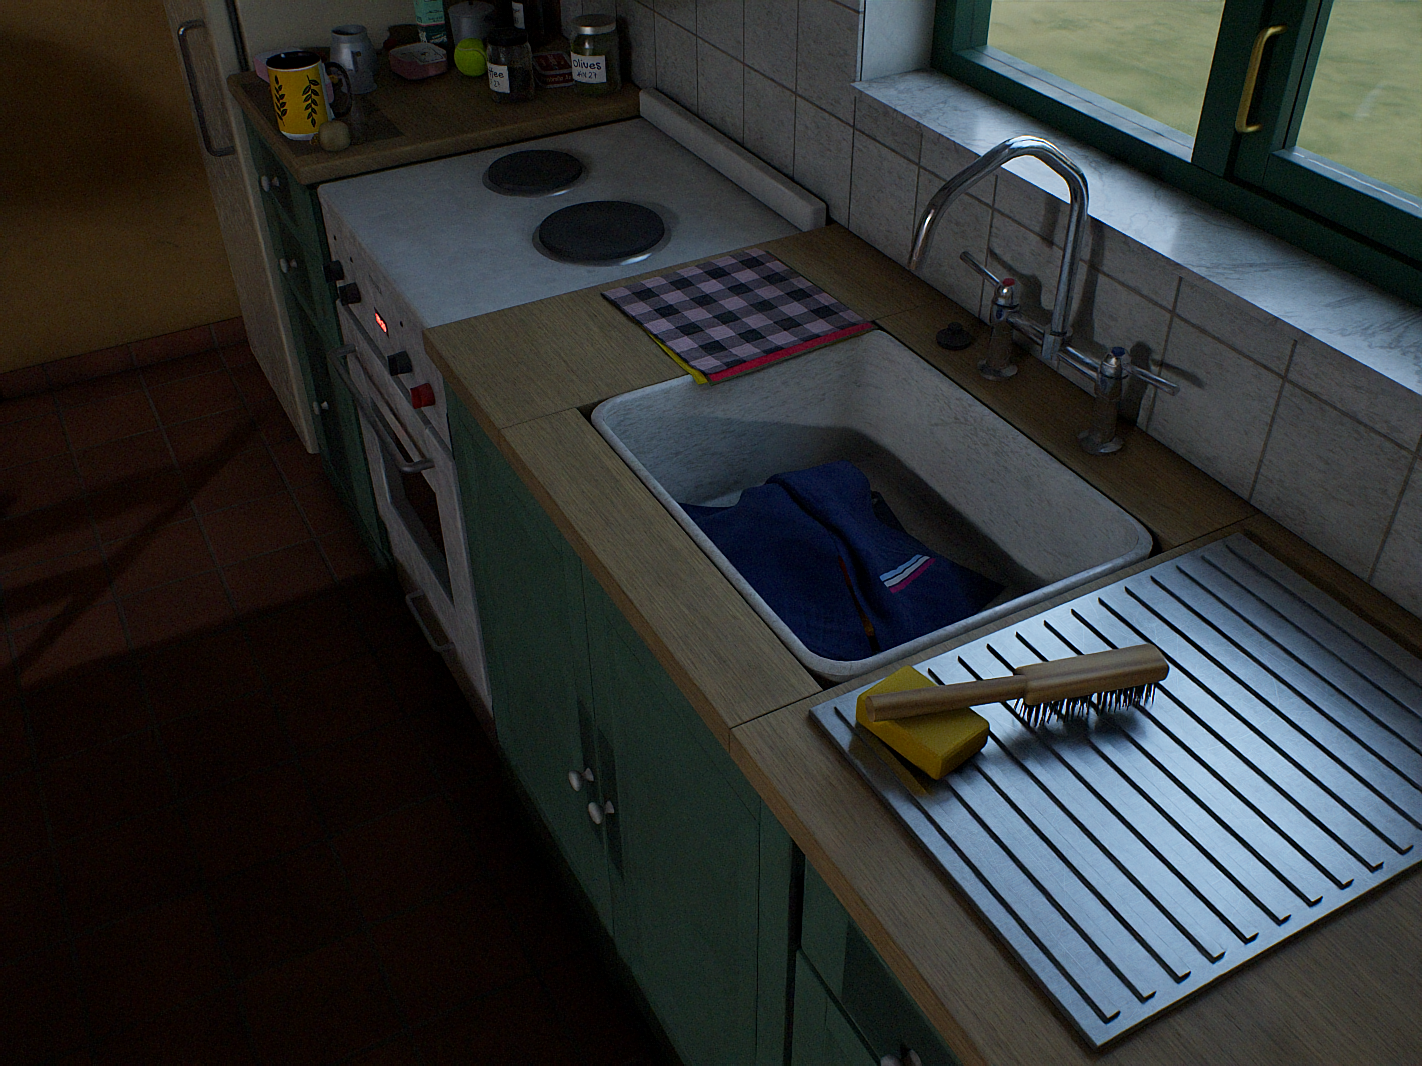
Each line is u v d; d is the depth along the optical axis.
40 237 3.122
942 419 1.606
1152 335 1.439
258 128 2.308
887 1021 1.060
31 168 3.034
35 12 2.874
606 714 1.518
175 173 3.191
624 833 1.621
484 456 1.676
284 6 2.466
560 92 2.365
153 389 3.314
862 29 1.745
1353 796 1.064
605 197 2.072
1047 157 1.323
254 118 2.313
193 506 2.928
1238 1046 0.908
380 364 2.072
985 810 1.057
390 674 2.504
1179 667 1.188
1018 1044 0.911
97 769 2.325
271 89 2.165
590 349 1.655
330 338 2.373
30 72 2.930
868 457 1.785
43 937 2.055
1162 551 1.355
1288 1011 0.928
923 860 1.034
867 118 1.785
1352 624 1.230
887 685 1.125
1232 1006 0.932
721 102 2.128
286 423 3.186
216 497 2.953
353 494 2.691
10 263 3.121
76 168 3.080
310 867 2.154
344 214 2.033
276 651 2.557
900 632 1.464
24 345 3.237
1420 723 1.131
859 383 1.725
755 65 2.000
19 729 2.403
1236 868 1.010
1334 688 1.165
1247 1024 0.921
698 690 1.186
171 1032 1.925
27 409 3.248
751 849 1.237
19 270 3.139
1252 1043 0.909
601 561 1.328
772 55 1.949
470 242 1.953
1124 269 1.446
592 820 1.617
